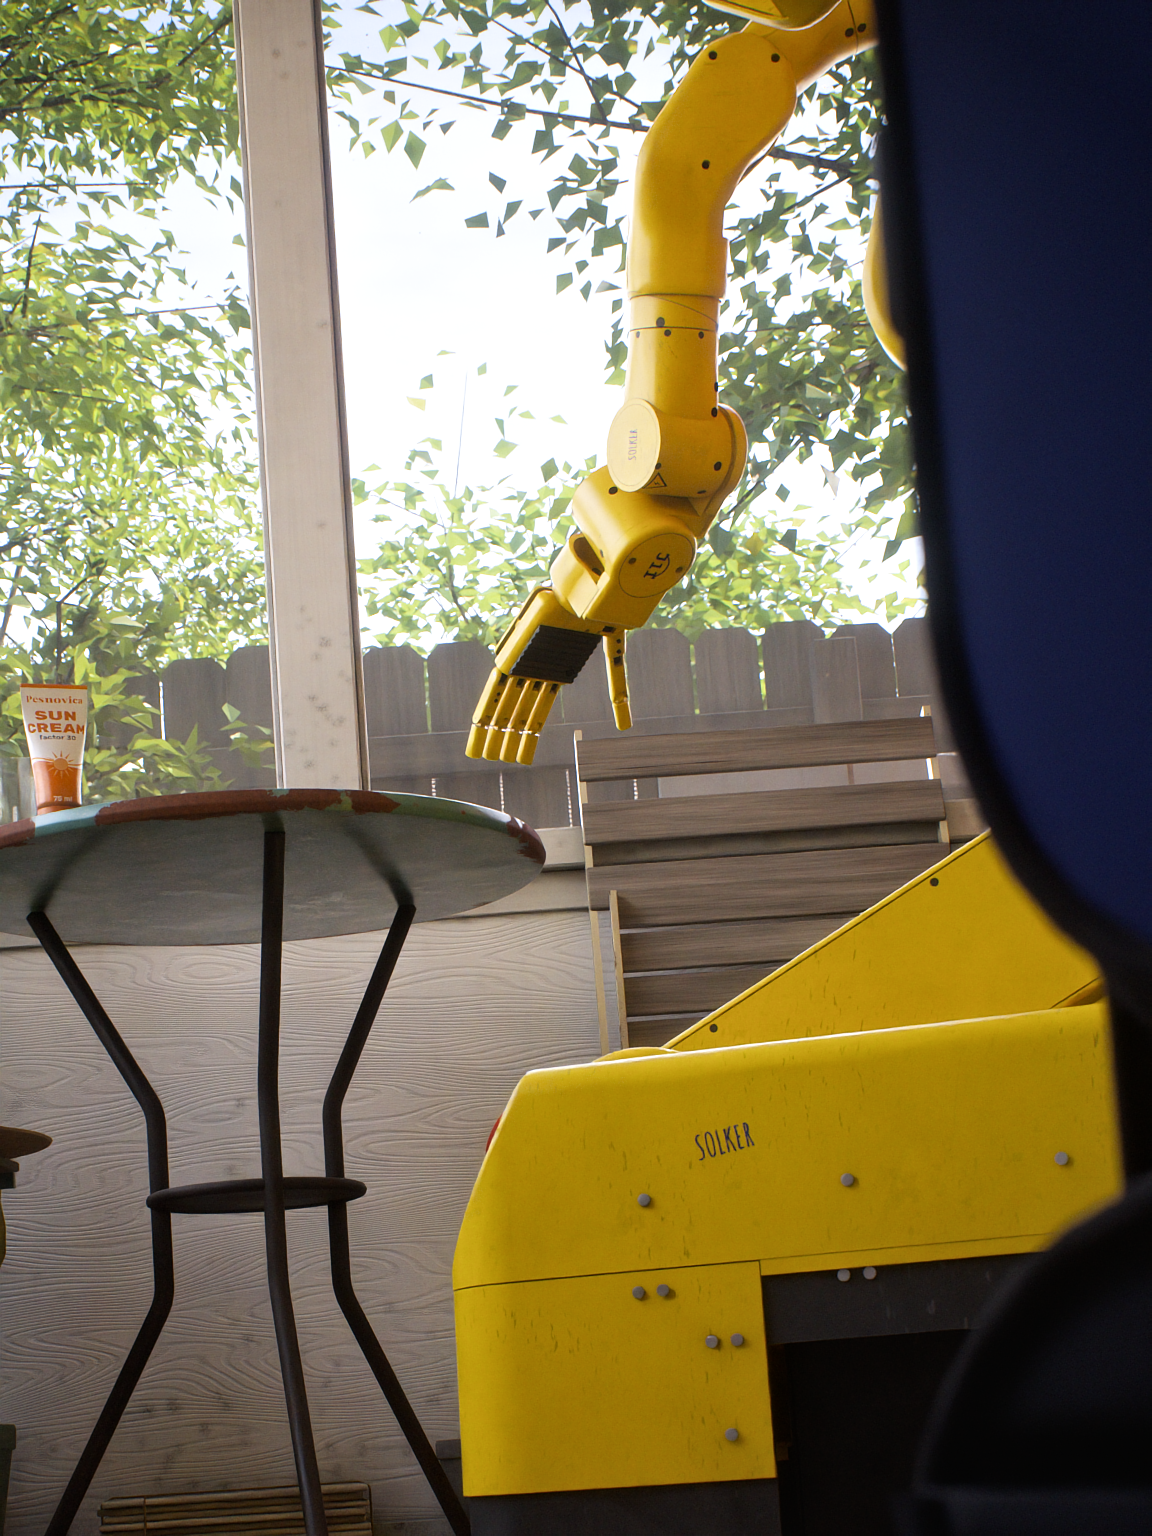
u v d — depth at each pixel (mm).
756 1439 1641
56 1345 3010
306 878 2590
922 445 314
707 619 3160
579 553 2382
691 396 2243
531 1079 1727
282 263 3193
